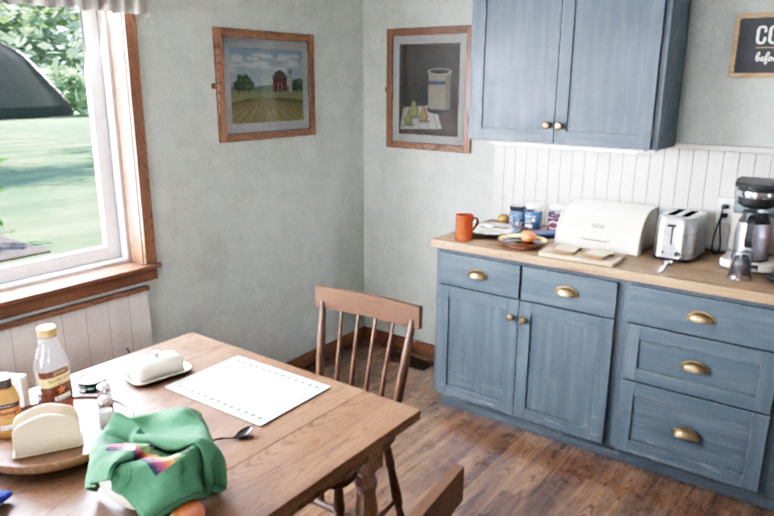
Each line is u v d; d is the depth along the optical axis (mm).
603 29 2846
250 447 1677
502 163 3584
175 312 3166
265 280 3616
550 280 2931
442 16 3625
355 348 2454
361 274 4309
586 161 3314
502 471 2931
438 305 3314
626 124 2871
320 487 1552
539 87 3064
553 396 3049
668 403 2735
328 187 3915
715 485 2786
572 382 2979
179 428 1478
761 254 2685
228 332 3458
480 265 3125
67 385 1743
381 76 3939
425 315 4110
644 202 3189
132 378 2039
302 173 3719
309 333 3982
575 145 3034
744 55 2816
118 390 1979
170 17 2900
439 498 1253
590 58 2903
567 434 3146
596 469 2950
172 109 2980
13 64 1224
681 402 2703
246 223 3441
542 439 3195
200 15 3022
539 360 3054
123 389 1985
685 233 2786
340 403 1908
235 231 3390
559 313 2938
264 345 3688
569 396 3002
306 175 3748
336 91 3841
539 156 3453
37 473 1515
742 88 2861
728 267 2726
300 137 3662
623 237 2955
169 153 3003
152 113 2902
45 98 1244
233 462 1611
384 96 3956
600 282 2799
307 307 3931
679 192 3087
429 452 3077
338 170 3964
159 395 1949
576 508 2680
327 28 3700
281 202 3622
